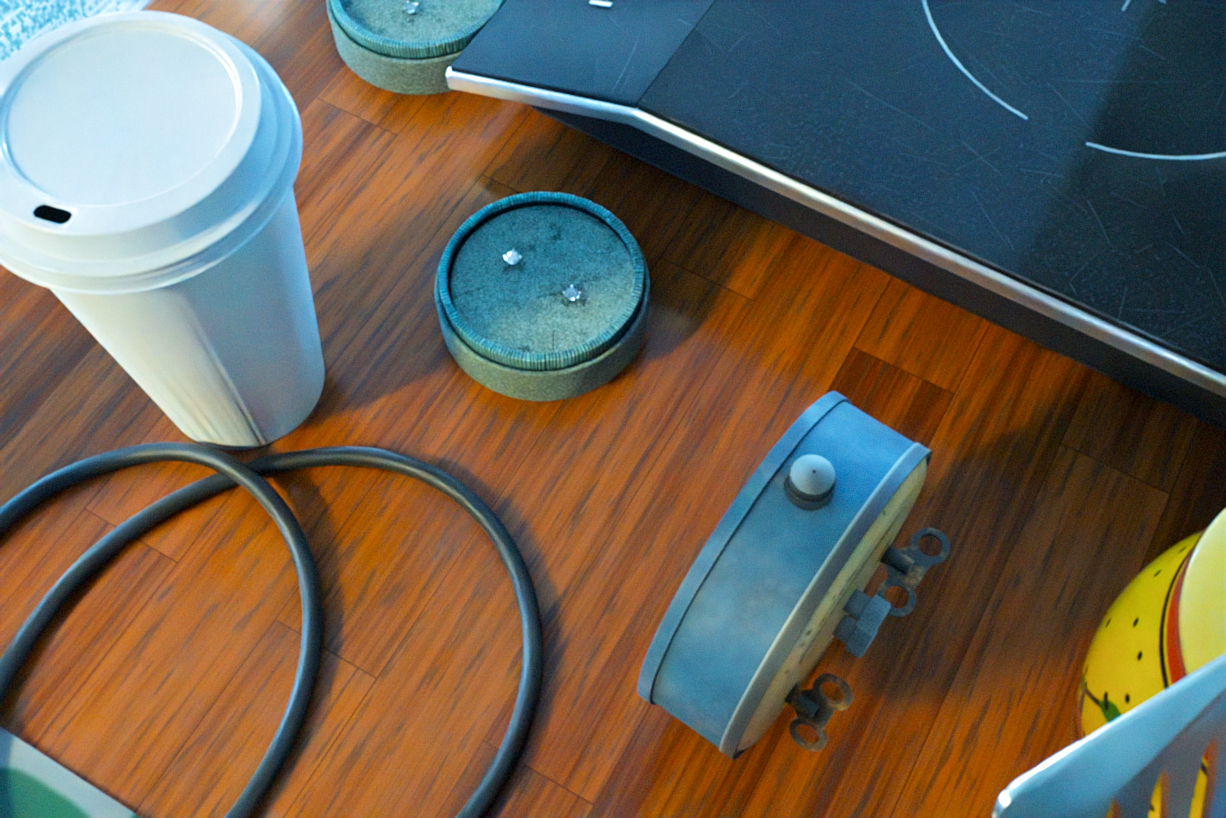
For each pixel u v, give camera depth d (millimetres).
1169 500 461
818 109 461
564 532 453
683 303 499
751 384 482
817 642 343
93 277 342
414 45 527
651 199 523
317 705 423
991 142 455
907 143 454
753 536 322
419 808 408
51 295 499
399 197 522
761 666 321
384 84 545
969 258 434
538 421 474
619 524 455
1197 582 332
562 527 454
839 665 431
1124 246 434
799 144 454
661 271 506
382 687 426
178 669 429
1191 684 204
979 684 428
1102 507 459
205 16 569
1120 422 476
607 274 480
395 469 459
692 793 411
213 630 435
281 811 407
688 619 327
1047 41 478
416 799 409
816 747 363
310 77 553
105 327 382
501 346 464
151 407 476
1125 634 363
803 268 507
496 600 441
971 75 470
